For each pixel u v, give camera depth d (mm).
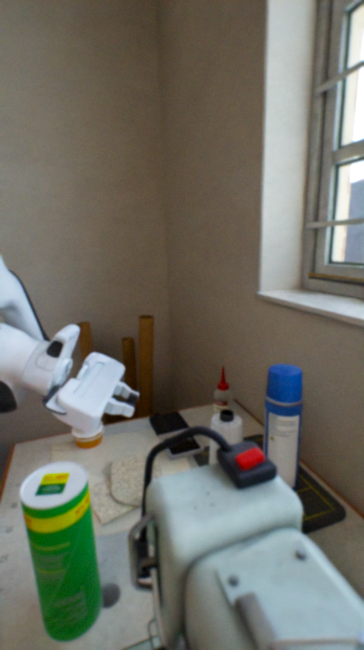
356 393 501
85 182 1214
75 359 1350
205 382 1107
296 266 743
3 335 545
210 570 194
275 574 188
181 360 1339
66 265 1258
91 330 1345
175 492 240
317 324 565
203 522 215
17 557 450
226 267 866
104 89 1167
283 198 694
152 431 738
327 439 573
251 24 647
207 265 983
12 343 543
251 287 757
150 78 1206
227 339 908
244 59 683
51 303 1271
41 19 1065
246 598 173
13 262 1197
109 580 415
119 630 361
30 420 1347
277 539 211
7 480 600
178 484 248
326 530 475
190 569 204
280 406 492
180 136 1075
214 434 264
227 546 210
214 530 212
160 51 1168
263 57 623
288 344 648
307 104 664
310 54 643
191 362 1222
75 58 1119
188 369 1265
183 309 1243
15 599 397
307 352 597
